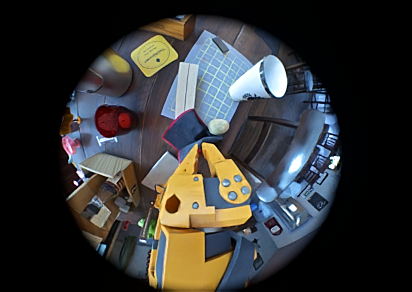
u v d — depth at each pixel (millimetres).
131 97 120
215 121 151
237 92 128
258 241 1576
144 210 341
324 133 528
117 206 170
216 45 87
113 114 123
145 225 194
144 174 225
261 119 371
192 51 94
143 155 194
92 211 60
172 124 153
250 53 100
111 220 127
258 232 1942
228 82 142
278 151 1461
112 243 513
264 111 918
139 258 622
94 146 138
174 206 55
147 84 116
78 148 115
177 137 188
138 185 243
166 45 76
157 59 91
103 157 143
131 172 190
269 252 1126
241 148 1167
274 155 1489
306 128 163
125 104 123
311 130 145
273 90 86
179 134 181
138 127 157
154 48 74
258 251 1225
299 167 194
